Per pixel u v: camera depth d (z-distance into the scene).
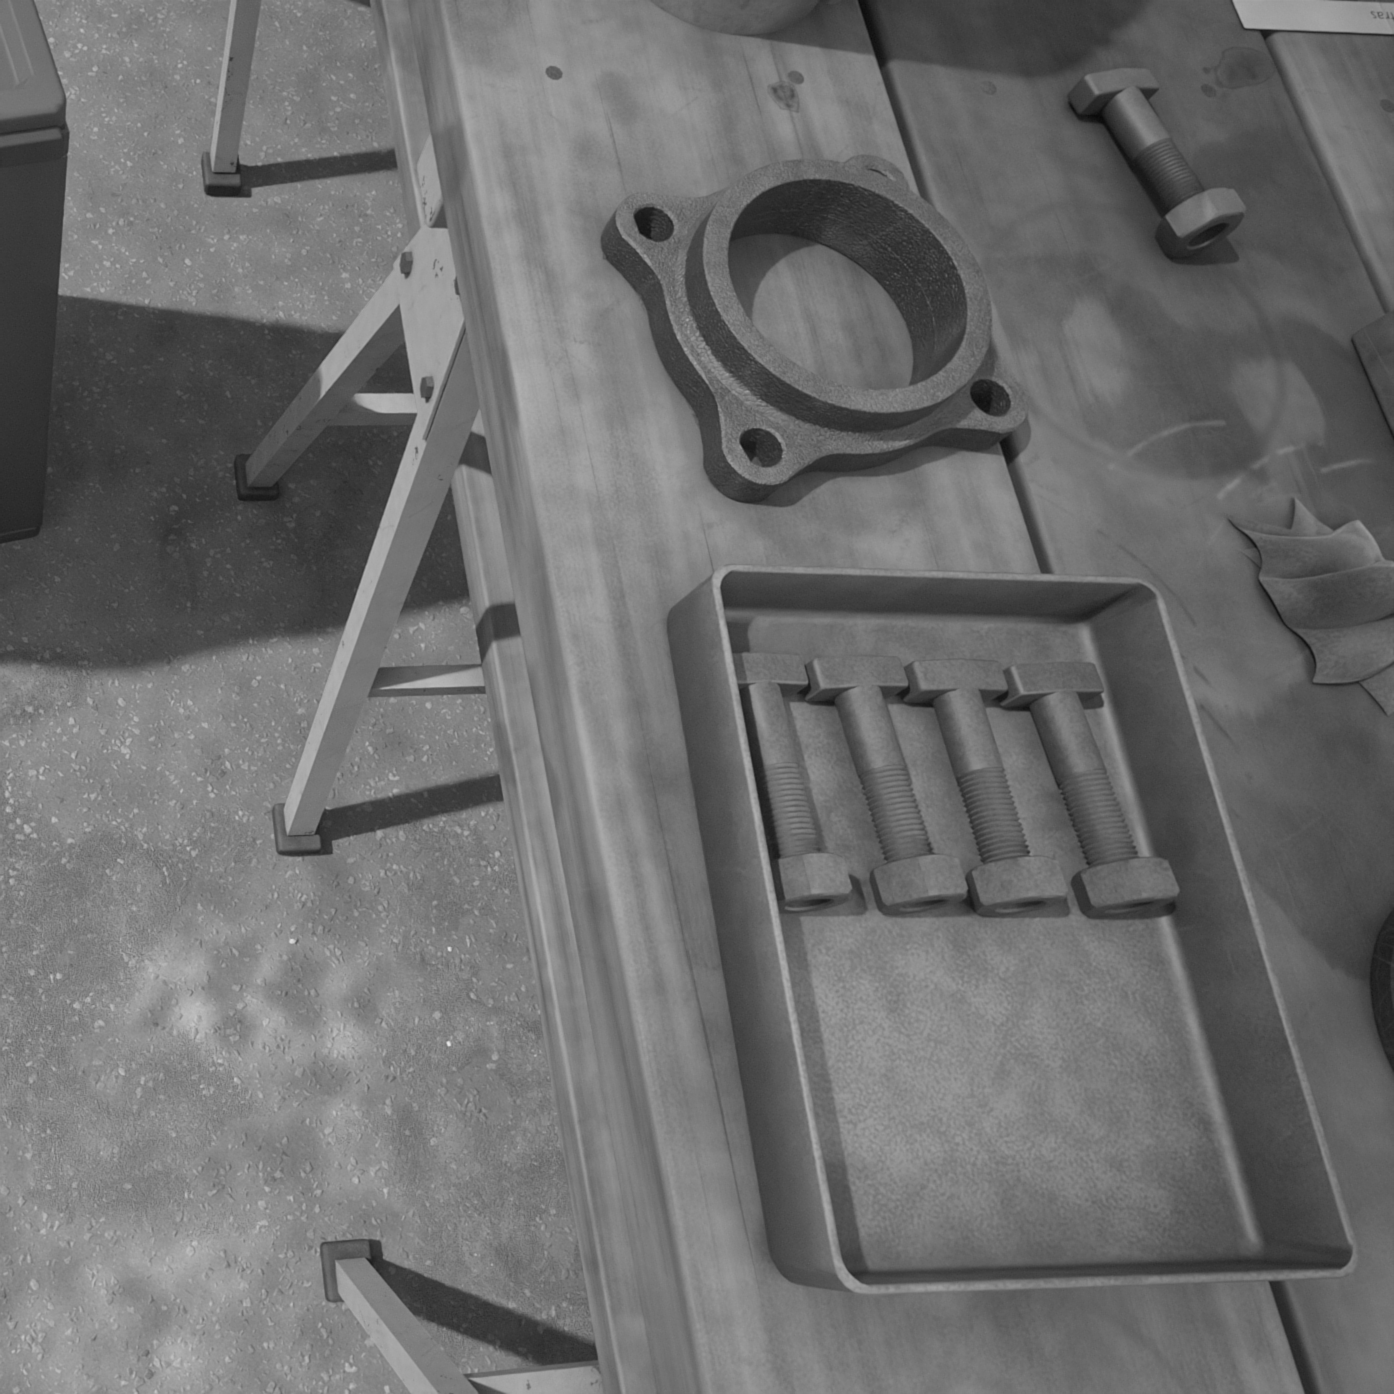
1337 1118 0.544
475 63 0.680
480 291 0.654
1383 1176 0.538
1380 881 0.583
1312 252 0.704
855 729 0.555
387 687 1.144
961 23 0.731
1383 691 0.613
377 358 1.058
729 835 0.526
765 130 0.687
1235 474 0.649
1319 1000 0.561
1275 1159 0.509
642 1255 0.526
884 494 0.621
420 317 0.885
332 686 1.156
